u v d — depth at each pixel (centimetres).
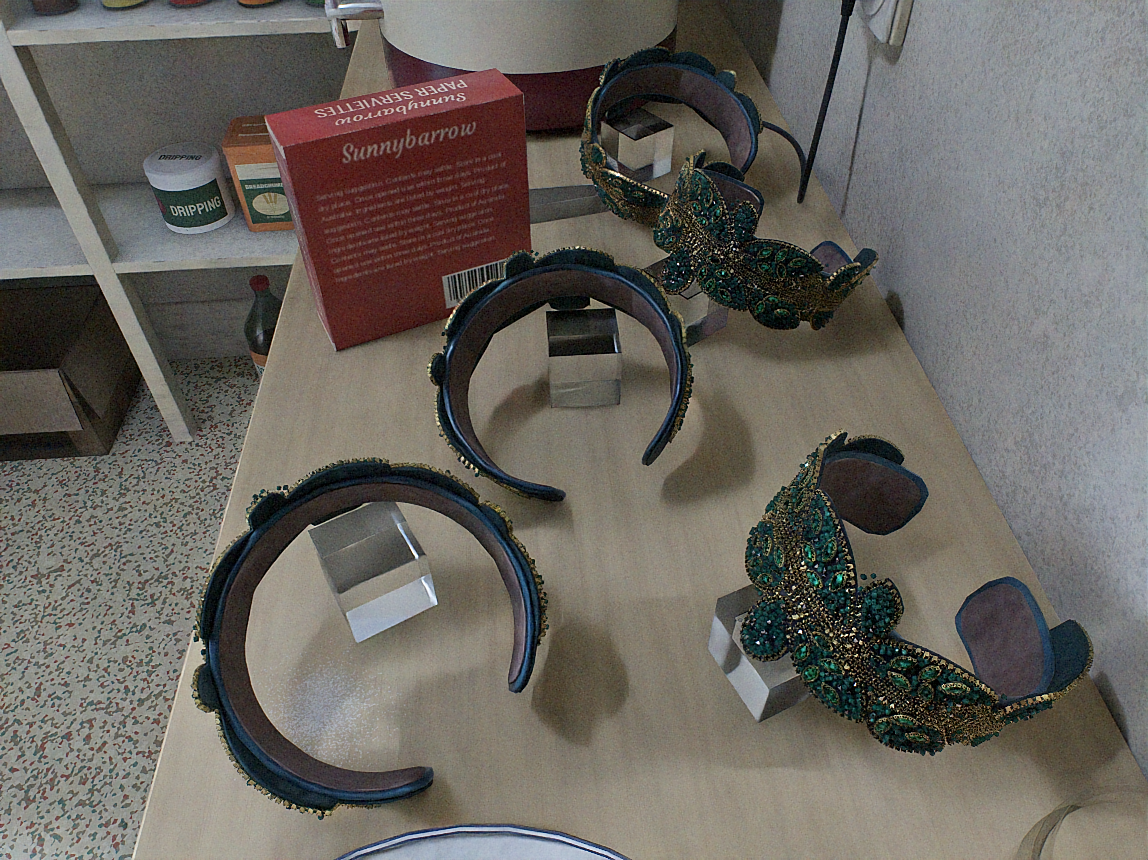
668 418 51.4
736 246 59.6
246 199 153.2
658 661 47.4
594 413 61.4
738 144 79.8
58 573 159.0
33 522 167.6
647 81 79.7
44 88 132.3
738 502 55.5
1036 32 48.4
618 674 46.9
